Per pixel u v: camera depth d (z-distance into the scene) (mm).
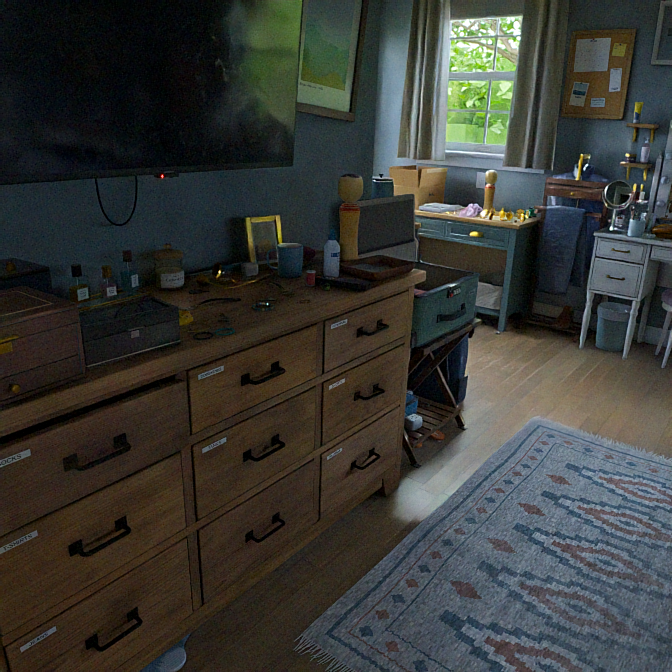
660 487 2324
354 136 2358
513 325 4215
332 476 1886
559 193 3863
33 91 1203
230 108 1621
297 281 1817
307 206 2235
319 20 2015
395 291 1932
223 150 1647
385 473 2178
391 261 2050
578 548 1971
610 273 3560
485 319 4325
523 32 3841
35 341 1004
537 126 3954
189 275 1798
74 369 1080
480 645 1585
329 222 2361
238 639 1588
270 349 1508
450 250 4695
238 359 1424
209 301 1551
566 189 3829
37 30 1172
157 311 1227
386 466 2165
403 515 2129
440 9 4159
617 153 3802
